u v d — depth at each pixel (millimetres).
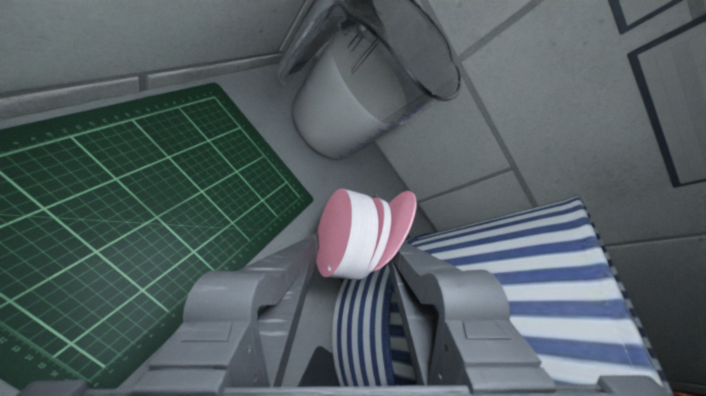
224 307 65
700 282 401
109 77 244
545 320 149
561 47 318
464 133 440
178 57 277
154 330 207
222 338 60
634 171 357
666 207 364
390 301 250
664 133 317
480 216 526
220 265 257
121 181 223
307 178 379
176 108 277
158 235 229
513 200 470
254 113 350
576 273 150
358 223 111
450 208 550
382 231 117
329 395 52
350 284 326
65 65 202
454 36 365
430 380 77
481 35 349
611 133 345
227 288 68
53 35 178
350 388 53
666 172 341
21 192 182
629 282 456
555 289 153
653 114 312
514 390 51
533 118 378
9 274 167
